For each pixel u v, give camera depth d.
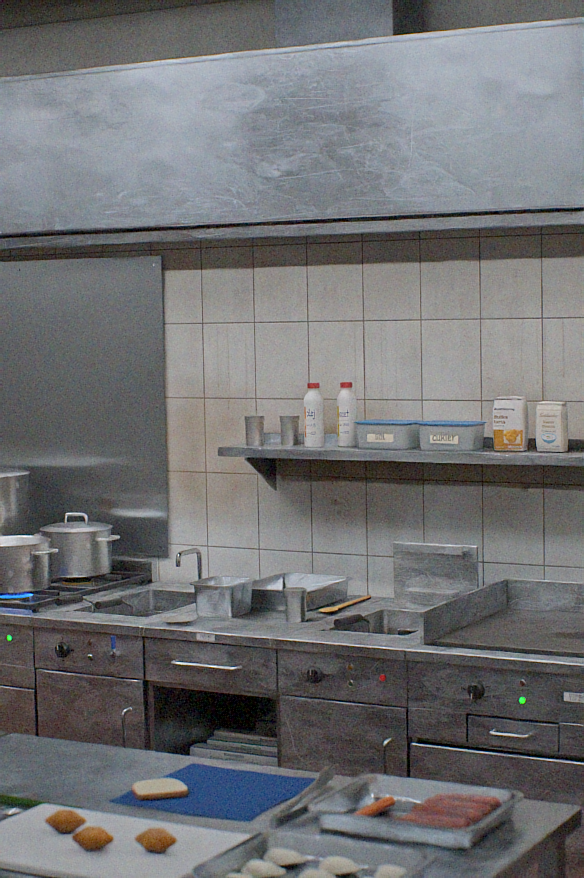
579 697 4.354
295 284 5.541
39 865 2.780
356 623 5.038
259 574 5.690
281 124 4.352
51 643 5.163
